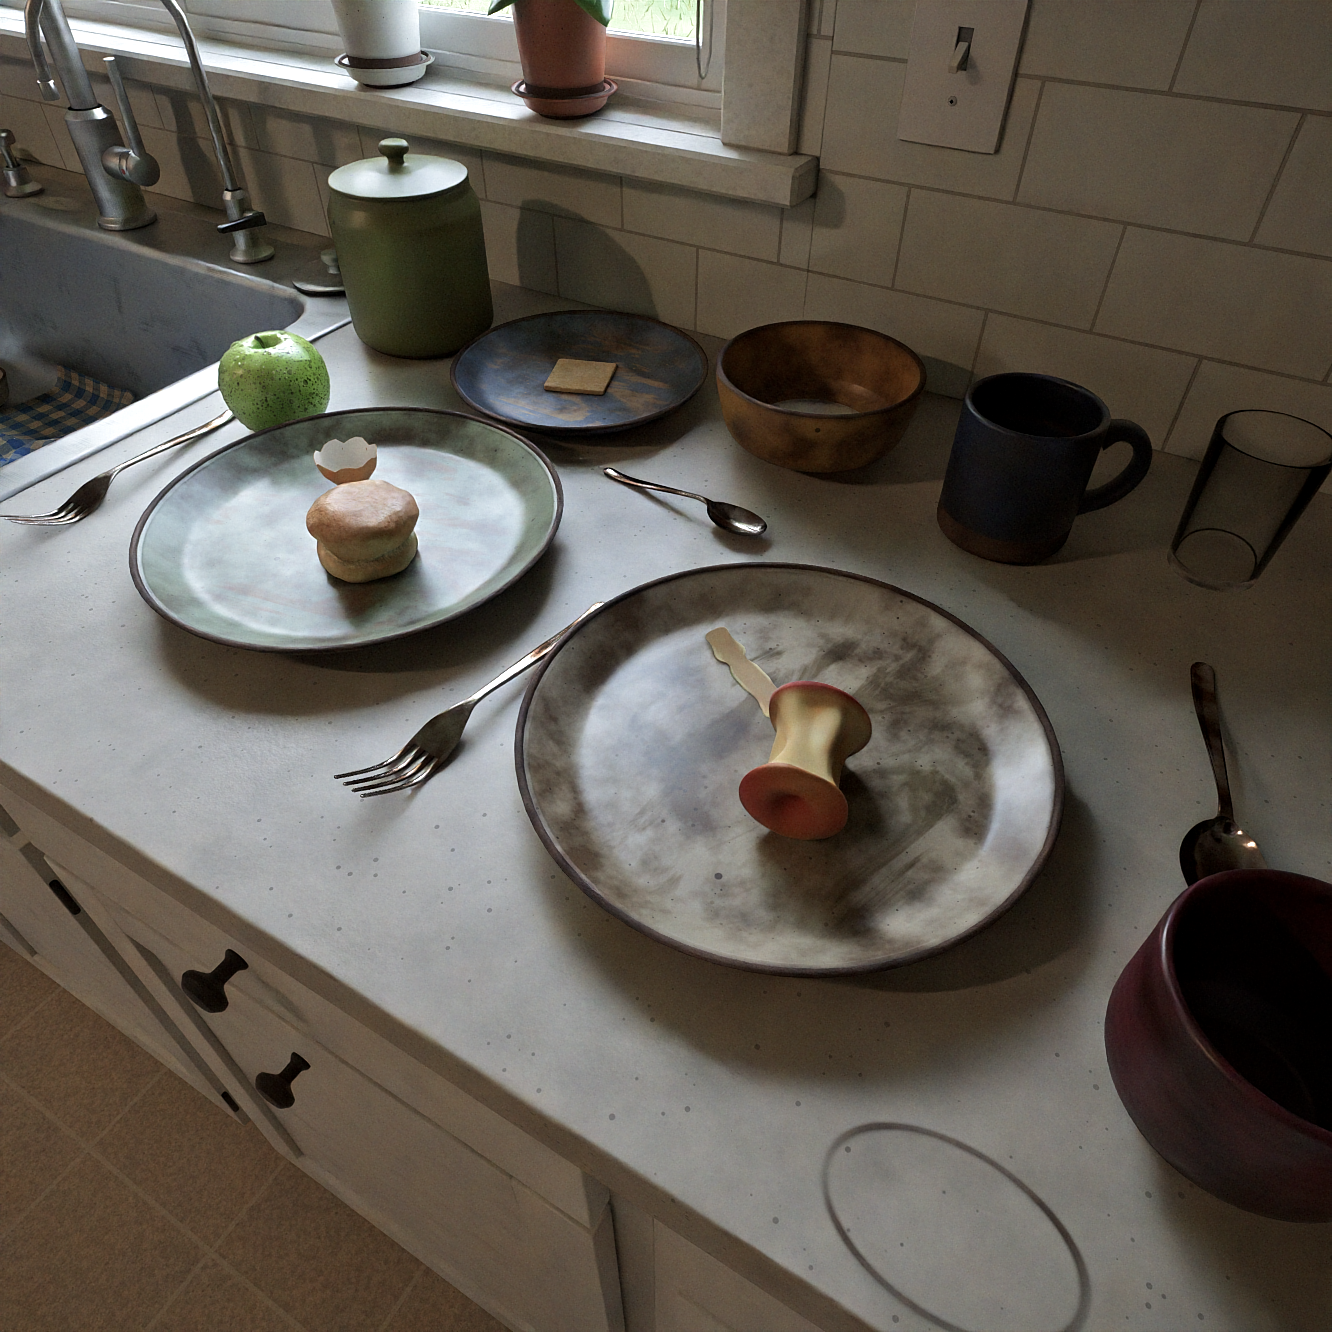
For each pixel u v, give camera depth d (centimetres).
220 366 68.2
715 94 76.7
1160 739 49.7
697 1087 36.5
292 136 95.7
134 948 72.3
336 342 83.5
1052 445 53.9
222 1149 119.8
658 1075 36.8
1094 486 67.2
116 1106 123.6
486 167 86.0
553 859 44.1
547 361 79.0
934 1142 35.1
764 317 80.7
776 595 55.8
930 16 61.0
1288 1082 35.9
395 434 69.2
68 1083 125.7
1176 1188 34.0
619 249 84.0
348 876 43.4
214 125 88.7
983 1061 37.3
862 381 72.5
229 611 55.5
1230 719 50.8
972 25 60.1
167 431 72.2
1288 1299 31.5
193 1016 80.7
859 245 72.8
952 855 43.2
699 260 80.6
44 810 49.9
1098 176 61.9
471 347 78.2
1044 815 43.1
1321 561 61.0
